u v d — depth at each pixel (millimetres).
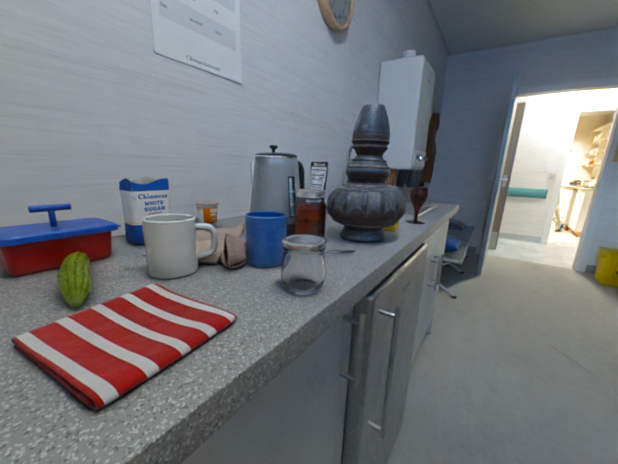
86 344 273
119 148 685
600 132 6878
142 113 715
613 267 2849
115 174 687
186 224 449
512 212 4753
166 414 209
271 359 290
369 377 625
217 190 948
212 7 825
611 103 3898
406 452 1113
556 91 3171
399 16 2036
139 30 679
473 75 3542
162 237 432
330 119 1476
